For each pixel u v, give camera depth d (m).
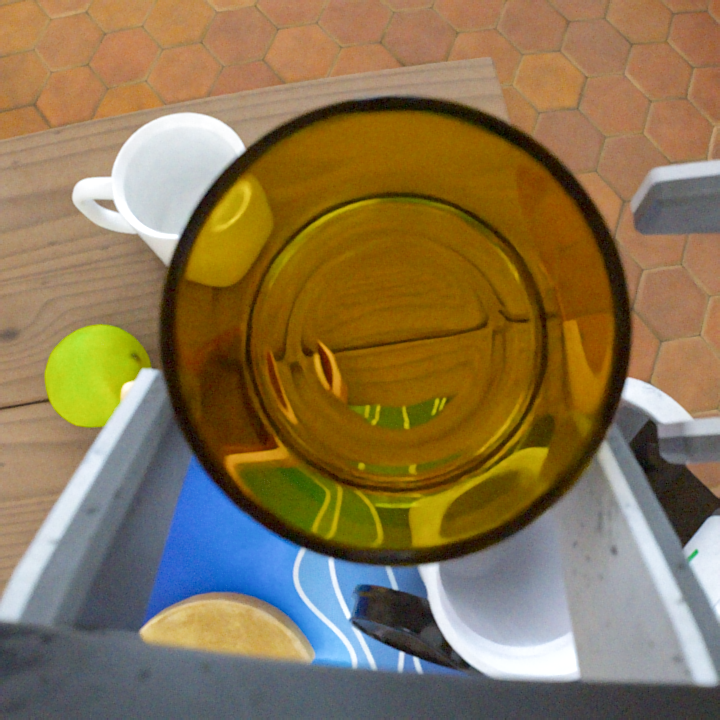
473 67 0.457
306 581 0.394
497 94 0.453
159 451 0.096
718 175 0.118
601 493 0.098
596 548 0.097
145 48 1.314
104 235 0.437
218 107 0.453
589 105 1.281
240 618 0.365
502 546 0.381
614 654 0.086
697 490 0.979
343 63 1.301
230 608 0.366
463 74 0.456
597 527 0.098
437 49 1.305
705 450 0.114
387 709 0.050
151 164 0.378
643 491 0.094
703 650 0.069
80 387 0.353
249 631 0.363
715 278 1.215
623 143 1.265
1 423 0.416
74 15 1.334
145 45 1.315
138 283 0.431
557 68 1.297
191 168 0.409
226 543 0.398
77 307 0.429
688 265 1.221
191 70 1.302
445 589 0.298
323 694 0.051
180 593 0.393
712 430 0.114
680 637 0.070
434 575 0.224
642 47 1.305
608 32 1.312
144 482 0.090
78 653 0.051
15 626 0.052
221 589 0.393
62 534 0.075
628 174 1.253
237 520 0.401
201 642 0.361
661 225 0.133
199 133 0.365
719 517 0.576
